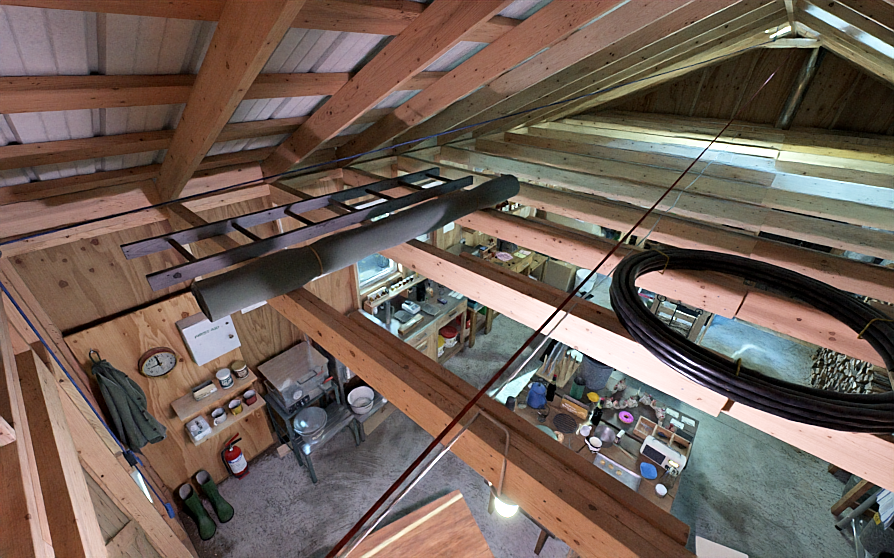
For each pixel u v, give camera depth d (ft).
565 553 8.983
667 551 2.206
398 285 13.062
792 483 10.605
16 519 2.288
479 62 5.947
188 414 8.092
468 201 6.457
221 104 3.584
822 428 3.141
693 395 3.656
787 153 12.759
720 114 20.026
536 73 7.384
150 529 6.823
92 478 5.670
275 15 2.473
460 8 3.699
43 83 3.118
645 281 5.544
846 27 8.344
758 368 14.613
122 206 6.625
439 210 5.930
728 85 19.363
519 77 7.644
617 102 20.776
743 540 9.307
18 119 3.625
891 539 8.095
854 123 17.022
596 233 19.474
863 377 10.677
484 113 10.779
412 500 9.989
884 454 2.930
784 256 6.016
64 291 6.527
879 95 16.238
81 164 5.216
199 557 8.754
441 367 3.431
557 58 7.017
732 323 17.129
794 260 5.952
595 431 9.077
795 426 3.272
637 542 2.241
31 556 2.122
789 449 11.546
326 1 3.242
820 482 10.647
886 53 8.122
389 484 10.351
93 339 6.818
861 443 3.001
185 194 7.312
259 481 10.351
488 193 6.849
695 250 5.215
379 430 11.843
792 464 11.112
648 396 9.907
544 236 6.402
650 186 8.759
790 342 16.031
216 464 9.926
